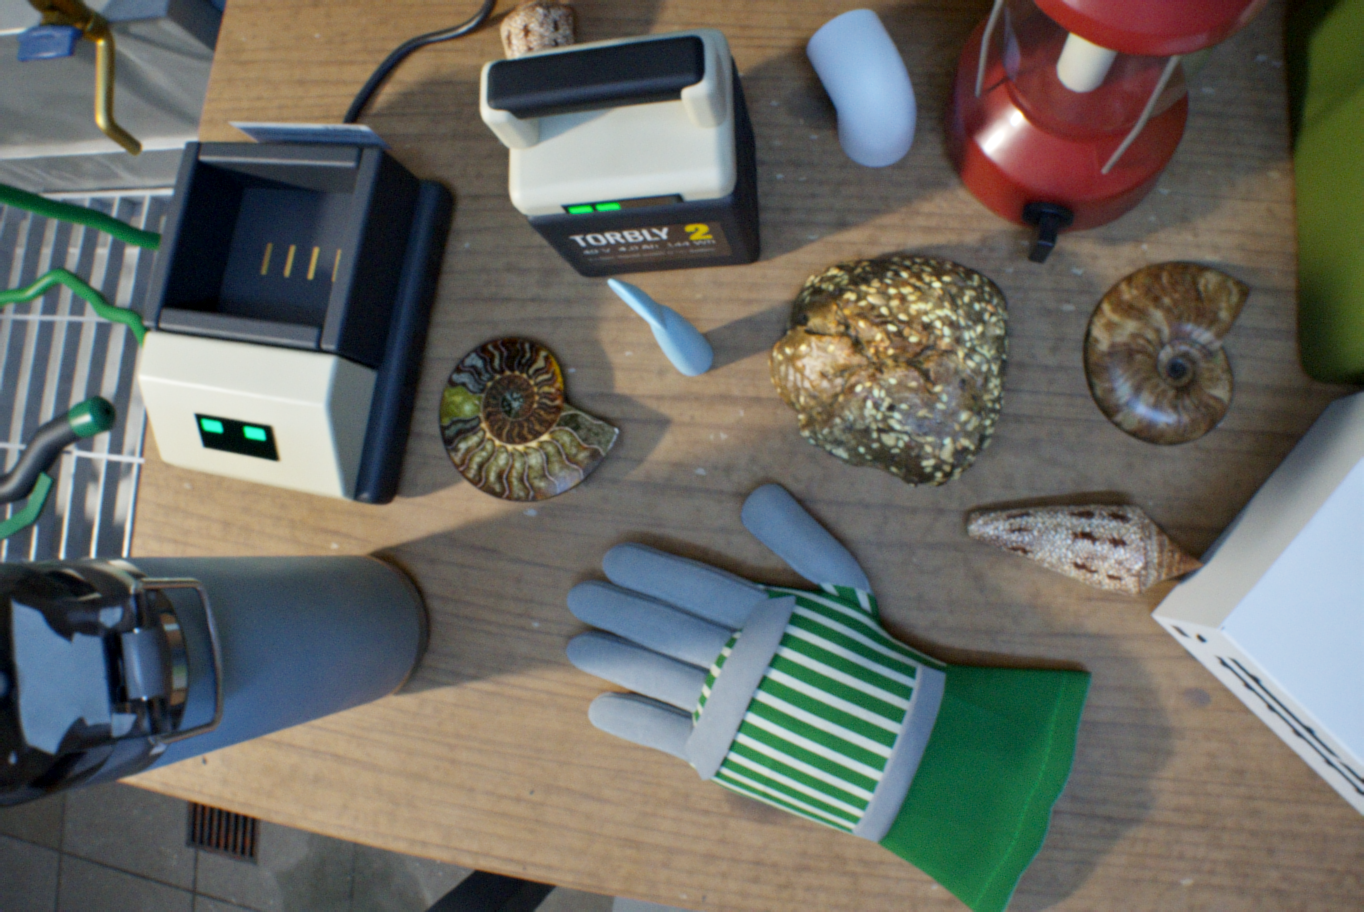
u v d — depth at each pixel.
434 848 0.481
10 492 0.855
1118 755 0.420
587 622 0.457
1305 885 0.395
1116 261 0.445
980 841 0.400
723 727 0.411
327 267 0.498
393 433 0.485
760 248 0.482
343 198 0.501
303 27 0.556
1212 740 0.411
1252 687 0.369
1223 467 0.424
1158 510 0.428
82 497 0.888
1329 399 0.417
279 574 0.383
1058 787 0.398
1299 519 0.345
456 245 0.516
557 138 0.385
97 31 0.573
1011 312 0.453
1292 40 0.426
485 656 0.487
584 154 0.381
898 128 0.440
